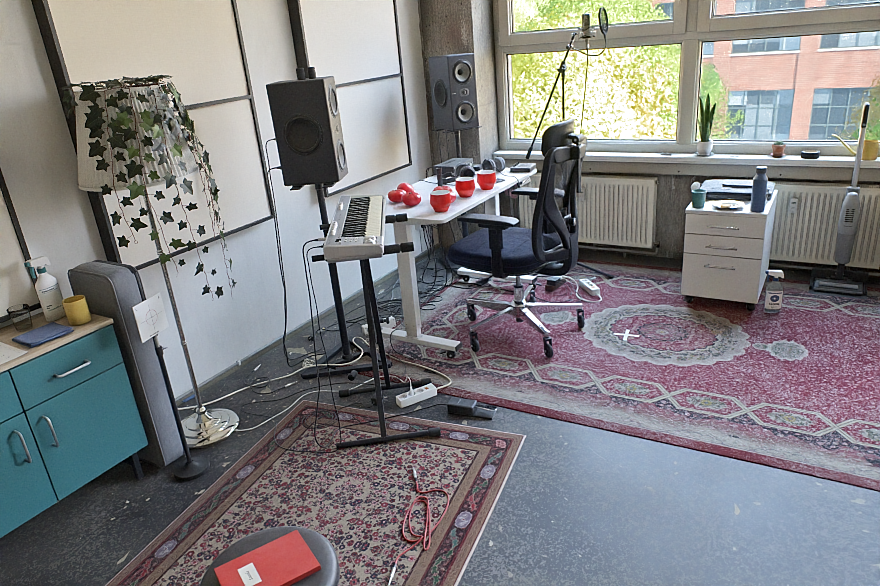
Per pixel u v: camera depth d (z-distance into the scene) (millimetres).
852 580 1996
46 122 2609
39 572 2316
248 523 2456
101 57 2694
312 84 2972
